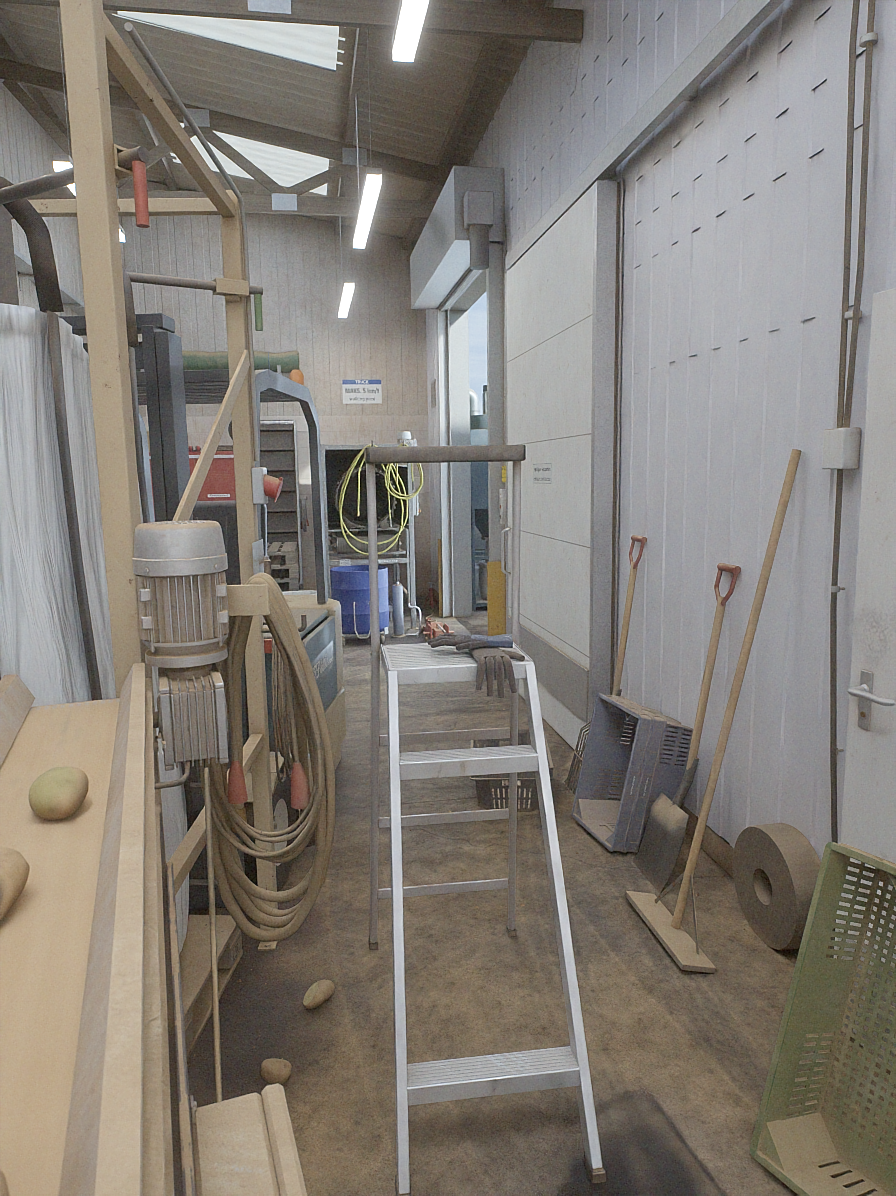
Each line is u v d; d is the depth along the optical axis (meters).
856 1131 1.907
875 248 2.297
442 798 4.109
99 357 1.471
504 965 2.705
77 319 2.691
